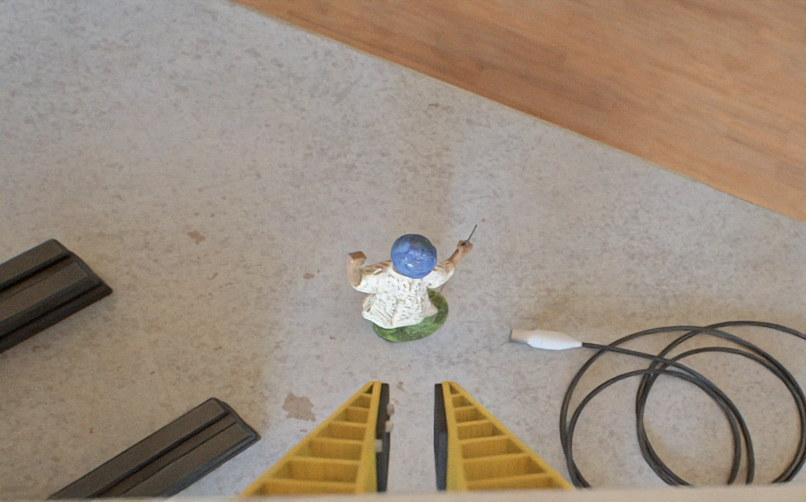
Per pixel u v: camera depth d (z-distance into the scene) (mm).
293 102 388
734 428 400
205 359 350
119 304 347
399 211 388
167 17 382
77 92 364
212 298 357
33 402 330
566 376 389
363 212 383
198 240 362
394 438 362
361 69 400
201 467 313
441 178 397
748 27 1575
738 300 421
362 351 368
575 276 402
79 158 357
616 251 411
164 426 313
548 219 406
